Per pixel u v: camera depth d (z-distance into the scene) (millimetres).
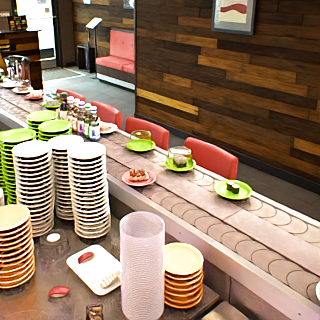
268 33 3743
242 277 1289
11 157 1796
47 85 7352
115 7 7386
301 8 3467
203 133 4640
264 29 3766
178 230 1488
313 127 3600
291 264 1290
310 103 3572
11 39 6190
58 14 8401
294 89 3661
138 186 1713
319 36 3397
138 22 5127
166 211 1552
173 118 4984
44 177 1606
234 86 4160
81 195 1588
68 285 1427
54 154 1723
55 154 1730
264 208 1580
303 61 3544
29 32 6348
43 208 1614
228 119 4315
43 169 1601
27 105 2823
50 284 1434
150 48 5051
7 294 1399
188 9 4426
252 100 4025
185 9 4460
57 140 1743
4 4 7628
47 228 1703
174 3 4577
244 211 1553
